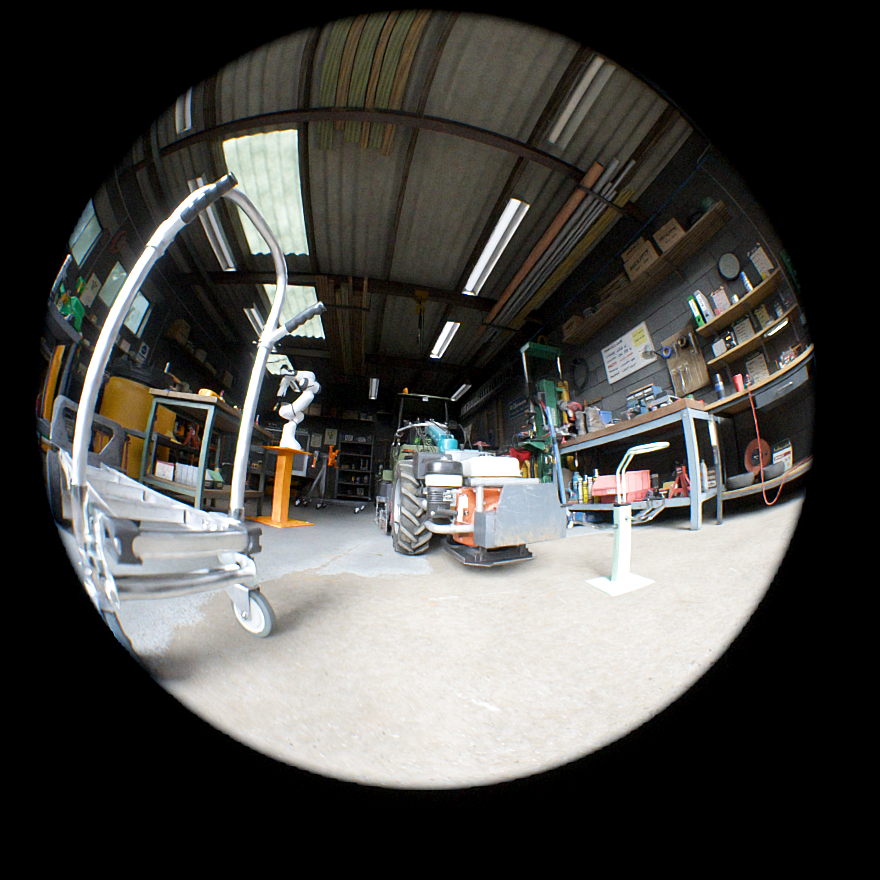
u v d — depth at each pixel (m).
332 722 0.180
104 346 0.196
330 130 1.633
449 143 1.950
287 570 0.892
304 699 0.222
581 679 0.259
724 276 1.206
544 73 0.981
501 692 0.278
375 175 2.307
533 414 3.324
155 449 1.331
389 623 0.580
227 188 0.277
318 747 0.108
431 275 3.910
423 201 2.670
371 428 7.924
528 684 0.288
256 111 1.270
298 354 5.572
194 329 4.066
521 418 4.779
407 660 0.404
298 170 2.116
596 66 0.524
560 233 2.283
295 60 0.788
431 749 0.140
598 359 3.008
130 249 1.800
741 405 1.049
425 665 0.387
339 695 0.257
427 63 1.081
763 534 0.383
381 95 1.334
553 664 0.338
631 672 0.215
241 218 2.587
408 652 0.438
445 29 0.586
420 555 1.416
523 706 0.225
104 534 0.143
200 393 1.509
